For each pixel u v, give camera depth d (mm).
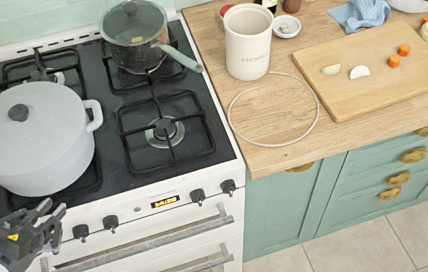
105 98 1147
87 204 969
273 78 1156
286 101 1109
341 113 1053
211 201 1091
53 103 915
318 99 1110
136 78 1185
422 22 1249
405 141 1227
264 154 1018
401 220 1873
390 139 1204
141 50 1090
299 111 1089
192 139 1061
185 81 1172
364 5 1232
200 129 1078
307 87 1134
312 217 1479
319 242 1828
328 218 1540
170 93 1129
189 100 1133
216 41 1247
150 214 1068
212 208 1125
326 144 1029
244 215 1279
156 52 1122
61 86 963
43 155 850
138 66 1132
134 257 1216
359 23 1231
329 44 1193
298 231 1572
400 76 1117
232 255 1315
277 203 1307
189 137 1065
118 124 1077
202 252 1353
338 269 1759
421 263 1763
